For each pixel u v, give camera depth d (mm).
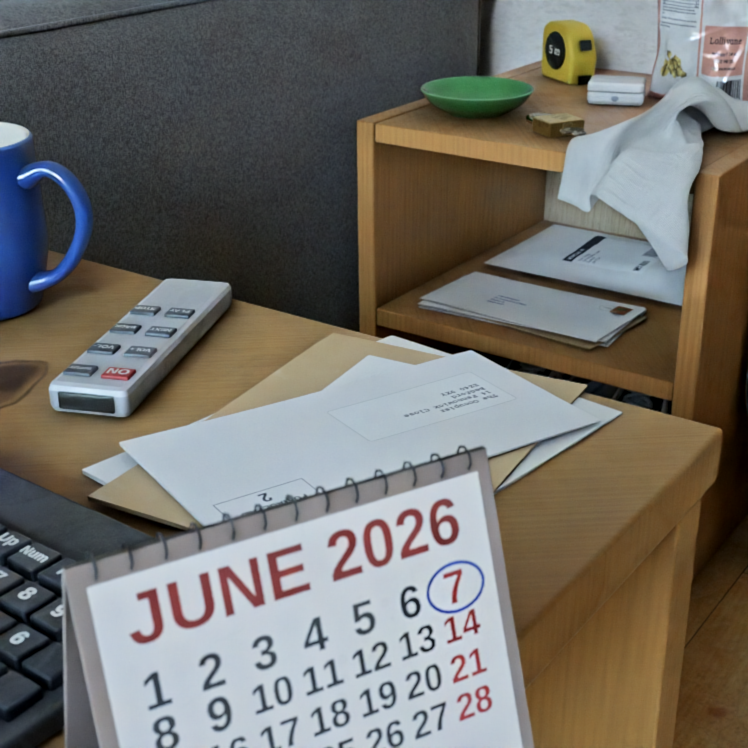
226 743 365
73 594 342
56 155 1035
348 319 1448
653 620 670
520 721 415
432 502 395
